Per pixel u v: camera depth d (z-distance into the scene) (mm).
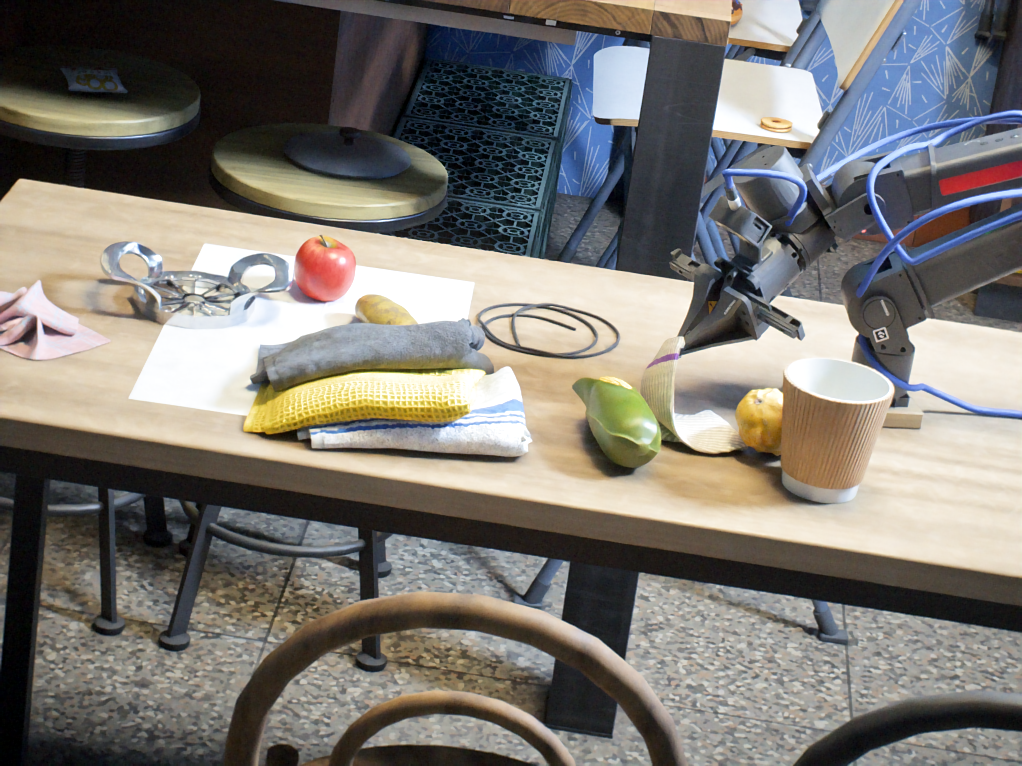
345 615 1949
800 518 2415
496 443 2433
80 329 2600
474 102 5110
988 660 3780
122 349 2571
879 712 1932
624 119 3531
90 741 3272
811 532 2390
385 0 3164
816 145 3510
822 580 2435
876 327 2598
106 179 3853
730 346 2786
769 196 2566
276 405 2450
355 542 3495
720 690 3597
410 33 4968
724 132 3533
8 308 2566
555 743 1995
